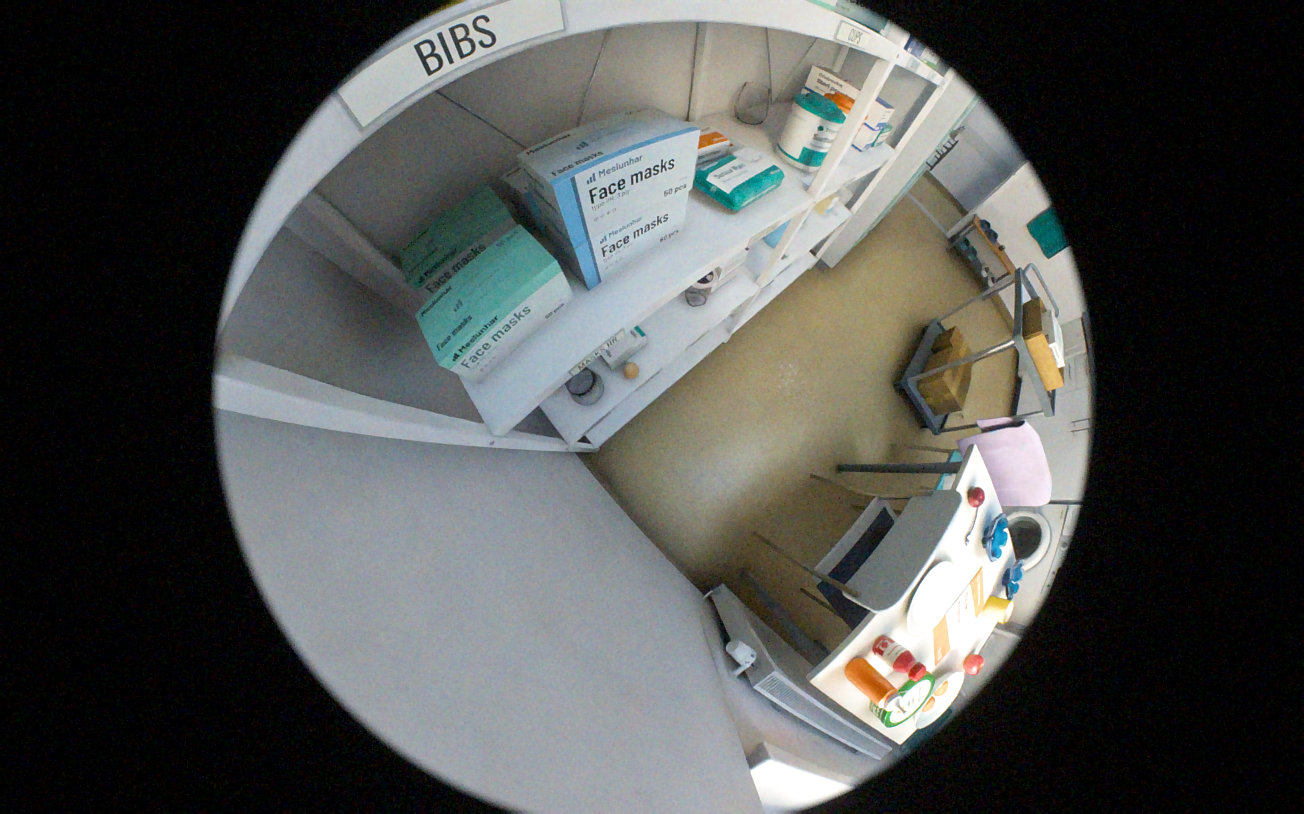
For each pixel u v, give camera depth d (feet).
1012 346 2.644
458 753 0.191
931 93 1.029
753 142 1.636
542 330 1.241
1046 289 1.631
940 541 1.192
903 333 4.482
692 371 4.217
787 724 1.197
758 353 4.297
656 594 2.006
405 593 0.448
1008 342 1.776
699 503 3.804
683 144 0.799
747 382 4.192
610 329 1.243
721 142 1.407
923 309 4.655
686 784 0.396
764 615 3.396
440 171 0.981
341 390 0.424
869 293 4.653
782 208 1.451
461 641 0.478
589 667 0.770
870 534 2.307
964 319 4.692
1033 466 1.405
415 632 0.385
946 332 3.842
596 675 0.753
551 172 0.699
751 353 4.295
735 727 0.894
